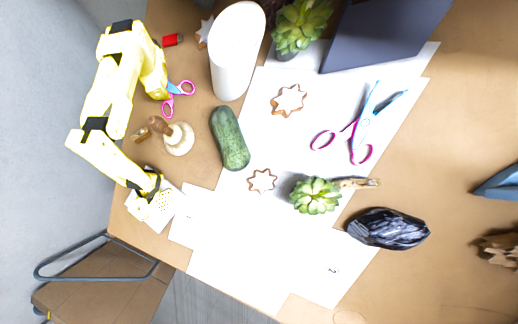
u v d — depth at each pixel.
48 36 0.528
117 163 0.192
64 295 0.827
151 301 0.921
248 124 0.317
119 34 0.179
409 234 0.242
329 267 0.317
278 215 0.330
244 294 0.393
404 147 0.250
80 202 0.921
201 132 0.354
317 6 0.211
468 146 0.228
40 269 0.835
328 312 0.336
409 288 0.282
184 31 0.326
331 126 0.273
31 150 0.602
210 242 0.397
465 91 0.219
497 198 0.210
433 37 0.220
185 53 0.333
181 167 0.387
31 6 0.469
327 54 0.244
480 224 0.238
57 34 0.548
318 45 0.259
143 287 0.993
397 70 0.235
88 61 0.676
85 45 0.642
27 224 0.689
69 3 0.548
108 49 0.180
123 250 1.253
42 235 0.774
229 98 0.311
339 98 0.263
